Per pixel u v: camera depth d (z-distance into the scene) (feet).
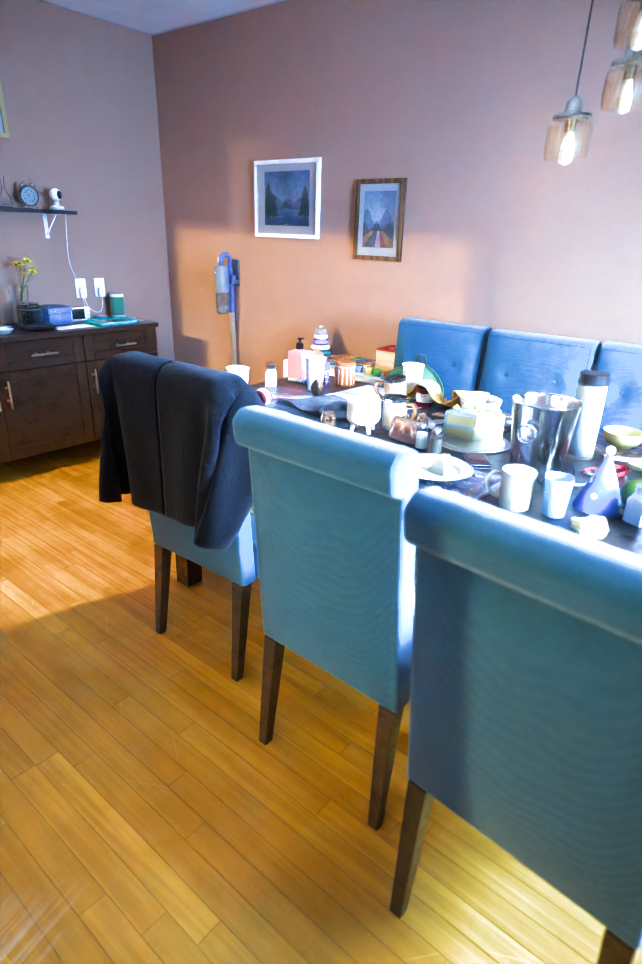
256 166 11.690
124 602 7.878
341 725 6.026
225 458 5.231
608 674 2.703
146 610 7.727
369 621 4.393
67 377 11.623
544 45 8.144
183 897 4.476
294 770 5.516
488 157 8.960
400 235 10.119
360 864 4.733
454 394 7.433
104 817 5.048
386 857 4.792
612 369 7.602
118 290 13.475
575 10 7.832
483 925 4.363
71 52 11.563
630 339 8.396
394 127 9.765
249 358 13.340
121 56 12.264
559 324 8.938
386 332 10.882
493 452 6.162
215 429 5.103
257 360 13.196
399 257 10.244
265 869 4.677
